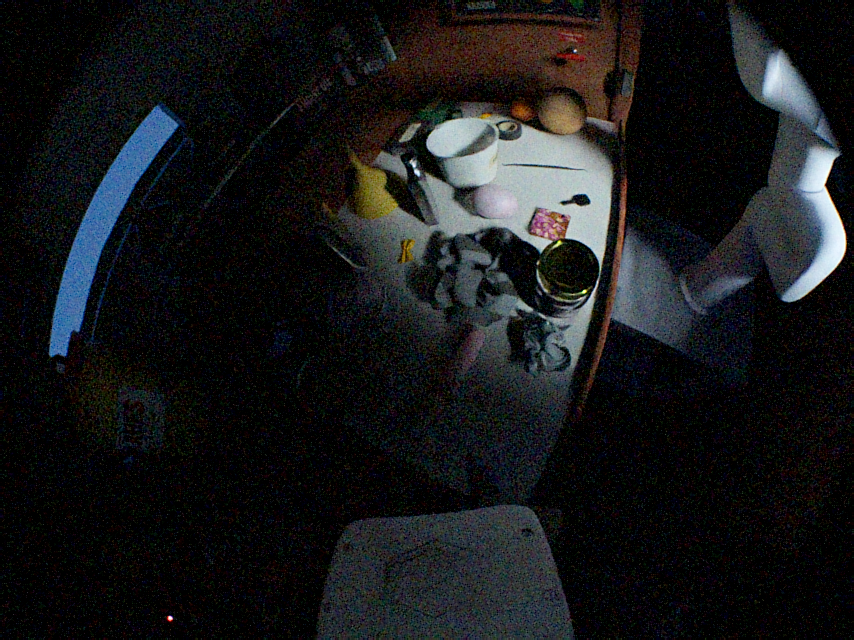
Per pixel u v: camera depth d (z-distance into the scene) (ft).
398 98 1.746
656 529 2.203
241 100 1.014
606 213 1.202
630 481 2.689
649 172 4.010
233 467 1.032
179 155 0.984
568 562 2.504
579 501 2.847
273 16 0.872
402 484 0.495
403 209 1.587
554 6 0.719
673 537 1.997
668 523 2.154
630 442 2.893
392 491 0.505
